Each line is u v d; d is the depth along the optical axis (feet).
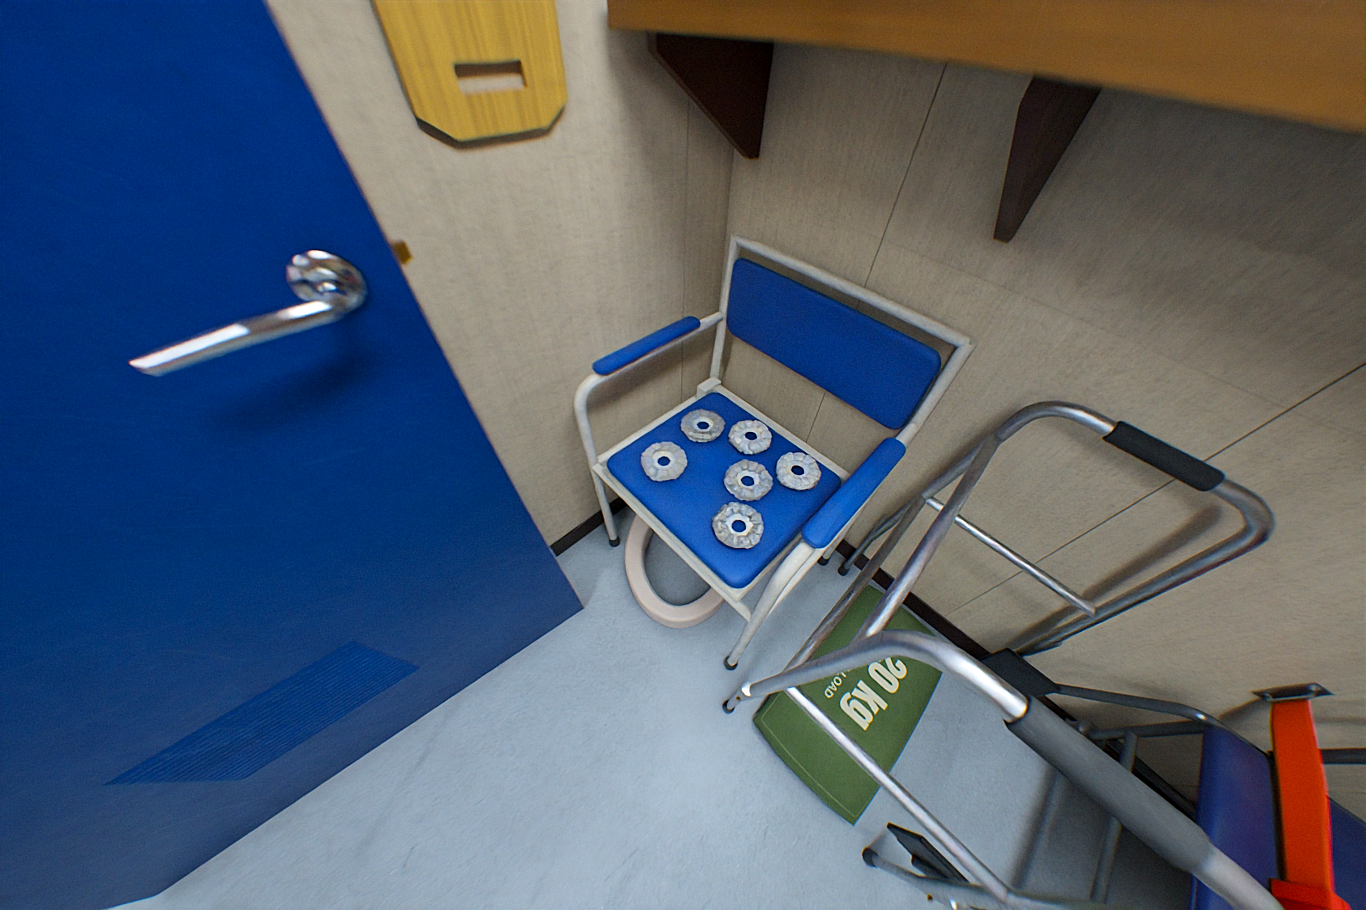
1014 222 1.588
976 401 2.355
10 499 0.868
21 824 1.376
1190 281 1.443
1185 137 1.268
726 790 2.870
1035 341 1.958
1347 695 1.691
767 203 2.653
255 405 1.109
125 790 1.611
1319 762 1.605
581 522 4.046
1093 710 2.856
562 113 1.753
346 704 2.286
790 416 3.680
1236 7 0.618
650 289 2.853
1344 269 1.165
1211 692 2.154
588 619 3.666
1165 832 0.761
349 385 1.255
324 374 1.185
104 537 1.043
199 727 1.677
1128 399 1.789
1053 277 1.765
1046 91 0.939
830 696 2.999
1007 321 2.006
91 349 0.821
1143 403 1.753
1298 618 1.697
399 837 2.566
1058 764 0.868
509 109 1.567
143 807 1.739
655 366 3.432
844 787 2.664
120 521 1.047
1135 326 1.637
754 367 3.675
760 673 3.431
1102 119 1.388
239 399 1.074
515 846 2.588
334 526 1.531
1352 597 1.527
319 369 1.167
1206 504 1.759
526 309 2.245
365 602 1.893
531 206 1.917
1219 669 2.063
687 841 2.663
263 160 0.826
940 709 3.271
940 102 1.710
